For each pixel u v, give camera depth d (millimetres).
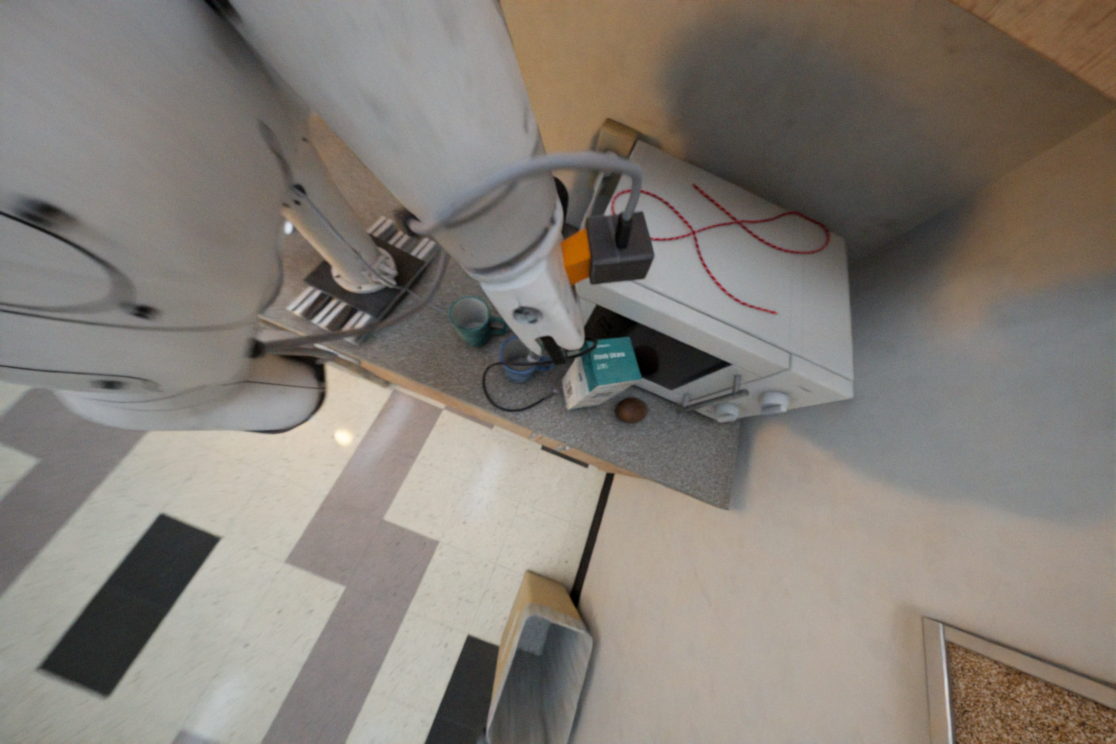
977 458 300
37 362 67
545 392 564
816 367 360
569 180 624
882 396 414
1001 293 331
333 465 1233
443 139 81
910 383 387
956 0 146
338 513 1179
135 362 77
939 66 315
